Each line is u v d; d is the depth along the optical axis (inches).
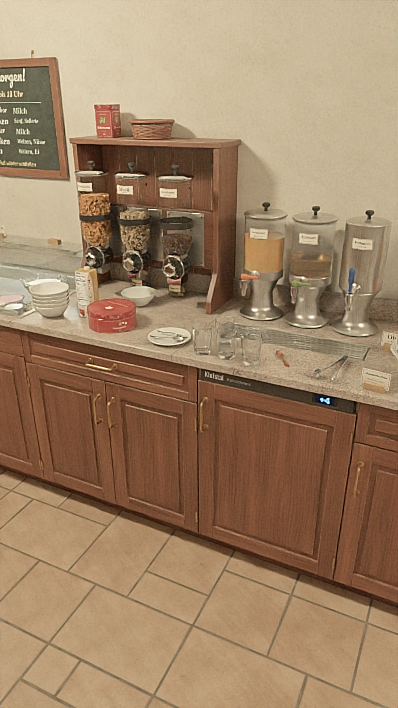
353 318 78.25
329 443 68.68
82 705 65.46
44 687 67.49
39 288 86.23
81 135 94.90
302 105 77.13
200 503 82.89
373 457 66.35
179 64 82.44
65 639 73.49
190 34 79.97
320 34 72.59
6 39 93.79
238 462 76.31
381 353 72.81
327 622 75.70
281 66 76.28
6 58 95.31
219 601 78.94
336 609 77.61
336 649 71.98
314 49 73.62
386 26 69.00
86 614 77.05
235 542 82.98
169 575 83.30
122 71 86.88
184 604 78.51
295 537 77.26
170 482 84.06
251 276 75.71
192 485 82.08
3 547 88.67
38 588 81.20
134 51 84.70
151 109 87.30
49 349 84.01
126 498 90.16
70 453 92.01
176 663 70.29
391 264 80.54
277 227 85.97
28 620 76.21
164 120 81.37
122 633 74.28
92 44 87.28
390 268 80.83
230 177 82.90
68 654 71.58
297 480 73.00
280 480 74.29
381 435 64.99
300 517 75.37
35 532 91.72
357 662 70.38
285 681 68.05
